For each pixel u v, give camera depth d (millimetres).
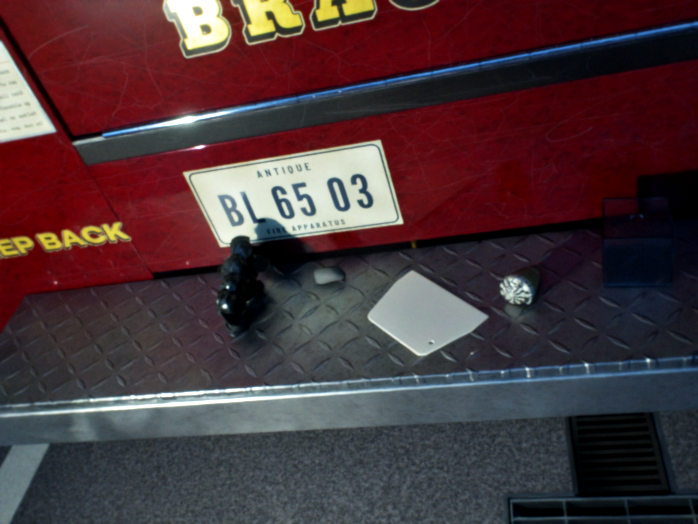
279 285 1013
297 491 1354
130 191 994
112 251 1081
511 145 866
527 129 848
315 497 1333
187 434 958
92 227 1051
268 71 838
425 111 849
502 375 798
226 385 891
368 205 958
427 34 783
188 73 853
